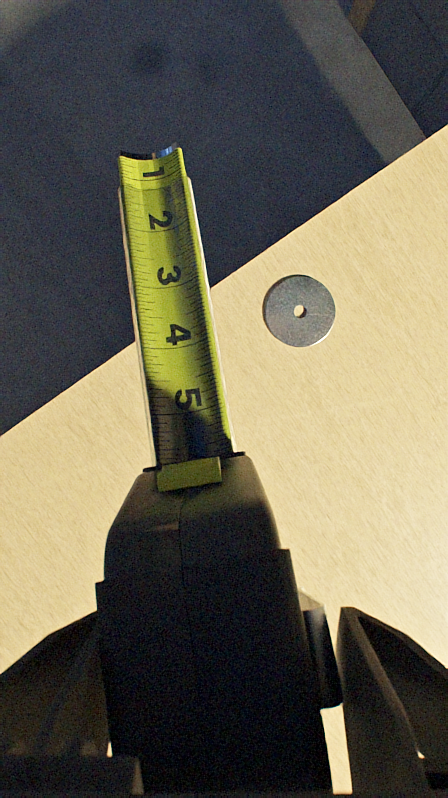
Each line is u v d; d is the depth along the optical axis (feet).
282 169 3.633
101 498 1.223
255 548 0.347
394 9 3.080
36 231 3.649
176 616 0.327
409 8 2.959
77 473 1.218
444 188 1.175
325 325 1.188
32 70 3.562
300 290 1.181
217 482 0.450
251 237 3.667
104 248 3.663
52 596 1.241
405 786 0.230
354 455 1.221
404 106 3.607
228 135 3.611
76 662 0.298
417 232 1.182
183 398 0.608
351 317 1.196
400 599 1.250
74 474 1.218
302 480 1.225
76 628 0.343
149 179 0.697
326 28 3.560
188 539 0.355
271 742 0.308
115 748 0.307
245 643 0.323
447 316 1.198
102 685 0.332
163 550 0.351
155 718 0.311
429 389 1.211
